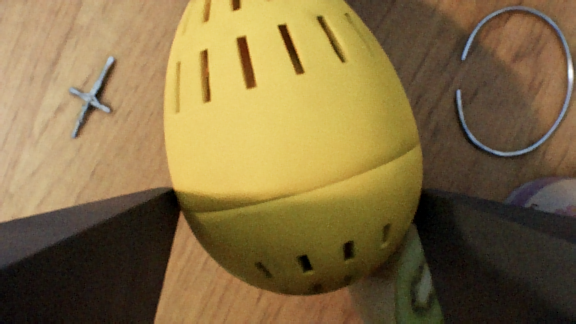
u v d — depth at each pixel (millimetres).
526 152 181
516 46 179
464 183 184
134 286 95
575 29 179
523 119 182
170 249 127
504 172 184
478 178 184
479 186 185
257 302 187
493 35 178
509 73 180
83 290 70
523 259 76
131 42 174
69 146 177
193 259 184
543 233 70
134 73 175
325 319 188
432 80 179
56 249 61
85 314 70
